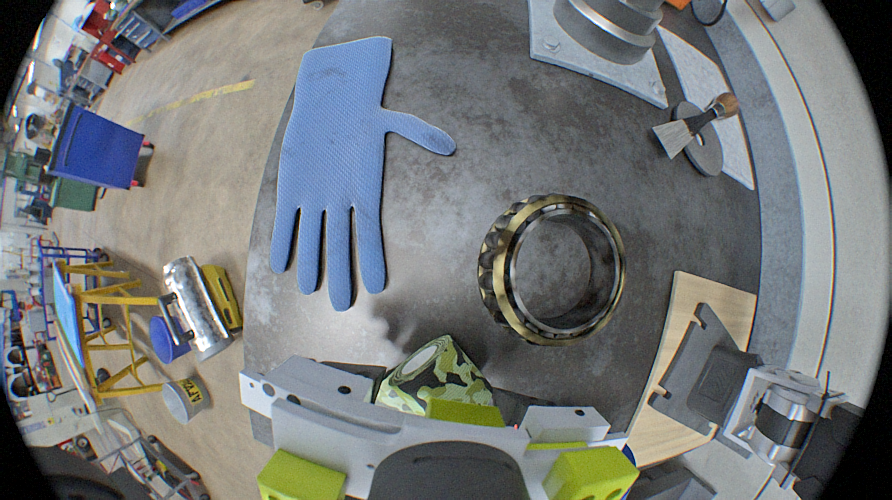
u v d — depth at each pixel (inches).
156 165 45.91
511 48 8.20
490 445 2.75
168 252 44.50
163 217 44.99
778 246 6.08
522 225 6.66
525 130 8.03
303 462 2.68
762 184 7.26
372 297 7.88
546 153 7.98
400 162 8.04
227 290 41.14
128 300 31.88
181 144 45.82
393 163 8.05
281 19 47.00
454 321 7.81
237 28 47.60
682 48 8.03
